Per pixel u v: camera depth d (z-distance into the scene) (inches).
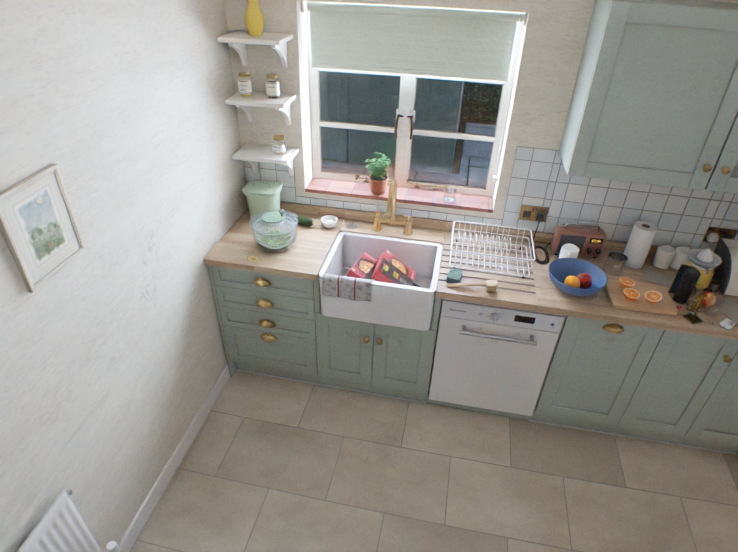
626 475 103.59
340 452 107.37
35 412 63.64
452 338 102.91
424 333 103.45
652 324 89.74
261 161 106.46
